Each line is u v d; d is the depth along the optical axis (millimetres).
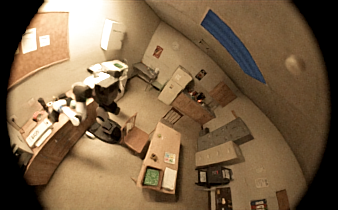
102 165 1068
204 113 3287
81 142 1059
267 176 854
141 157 1561
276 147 995
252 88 1263
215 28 669
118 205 782
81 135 1073
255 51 459
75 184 622
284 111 564
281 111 642
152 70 2977
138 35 1654
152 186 795
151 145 1169
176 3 619
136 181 839
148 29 1810
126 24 1094
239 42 561
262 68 543
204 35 1103
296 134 429
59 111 415
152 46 2508
